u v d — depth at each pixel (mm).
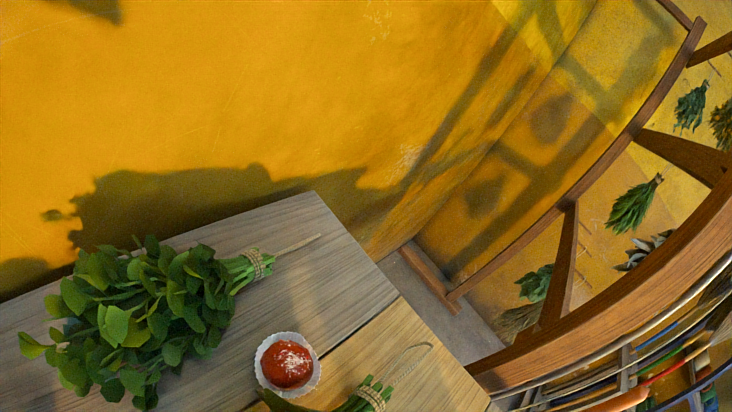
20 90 74
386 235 1032
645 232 759
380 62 286
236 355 206
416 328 296
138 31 114
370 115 357
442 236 1492
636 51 607
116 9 94
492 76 531
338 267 310
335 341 251
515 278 1251
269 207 325
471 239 1375
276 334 215
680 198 614
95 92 119
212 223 279
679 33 425
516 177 1137
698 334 427
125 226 211
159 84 151
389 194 673
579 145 904
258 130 251
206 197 267
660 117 617
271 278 268
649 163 699
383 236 1009
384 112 374
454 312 1356
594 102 809
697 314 554
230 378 191
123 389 118
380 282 319
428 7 256
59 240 157
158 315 139
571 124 904
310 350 219
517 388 329
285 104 248
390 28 252
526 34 473
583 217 959
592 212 925
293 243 306
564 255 573
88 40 94
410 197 836
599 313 219
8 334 100
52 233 148
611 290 227
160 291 153
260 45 183
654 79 589
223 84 188
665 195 667
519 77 671
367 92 315
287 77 225
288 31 188
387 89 335
